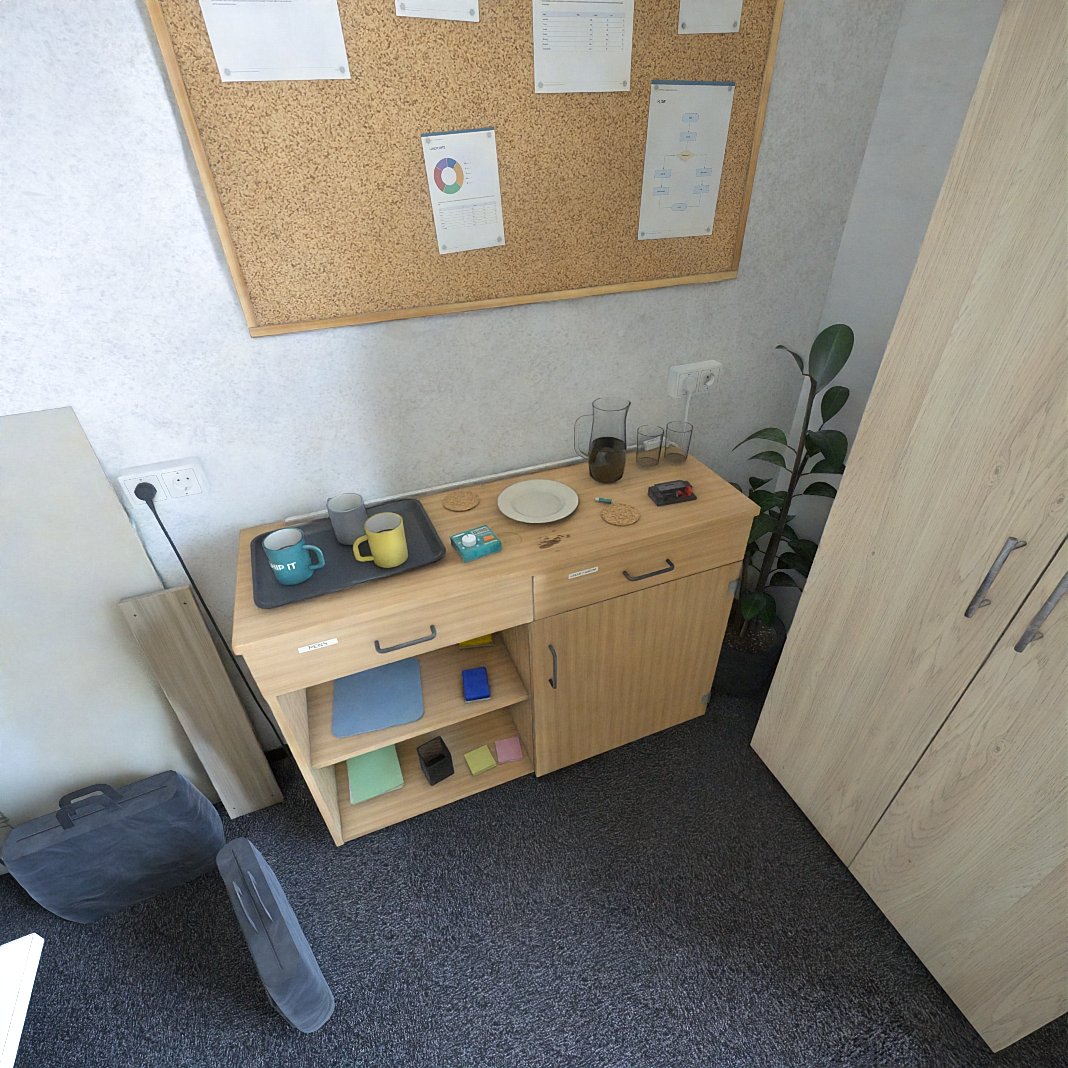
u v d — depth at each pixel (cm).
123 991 136.6
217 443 125.6
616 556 131.1
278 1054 126.6
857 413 164.4
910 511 108.4
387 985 136.4
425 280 121.8
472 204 116.9
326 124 101.5
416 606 116.4
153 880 150.2
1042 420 84.6
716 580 150.4
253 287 111.0
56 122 90.1
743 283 152.5
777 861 157.2
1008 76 78.9
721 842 161.6
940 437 99.6
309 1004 119.0
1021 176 80.1
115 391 113.1
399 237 115.5
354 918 148.1
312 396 127.5
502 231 121.9
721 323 156.9
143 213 100.0
